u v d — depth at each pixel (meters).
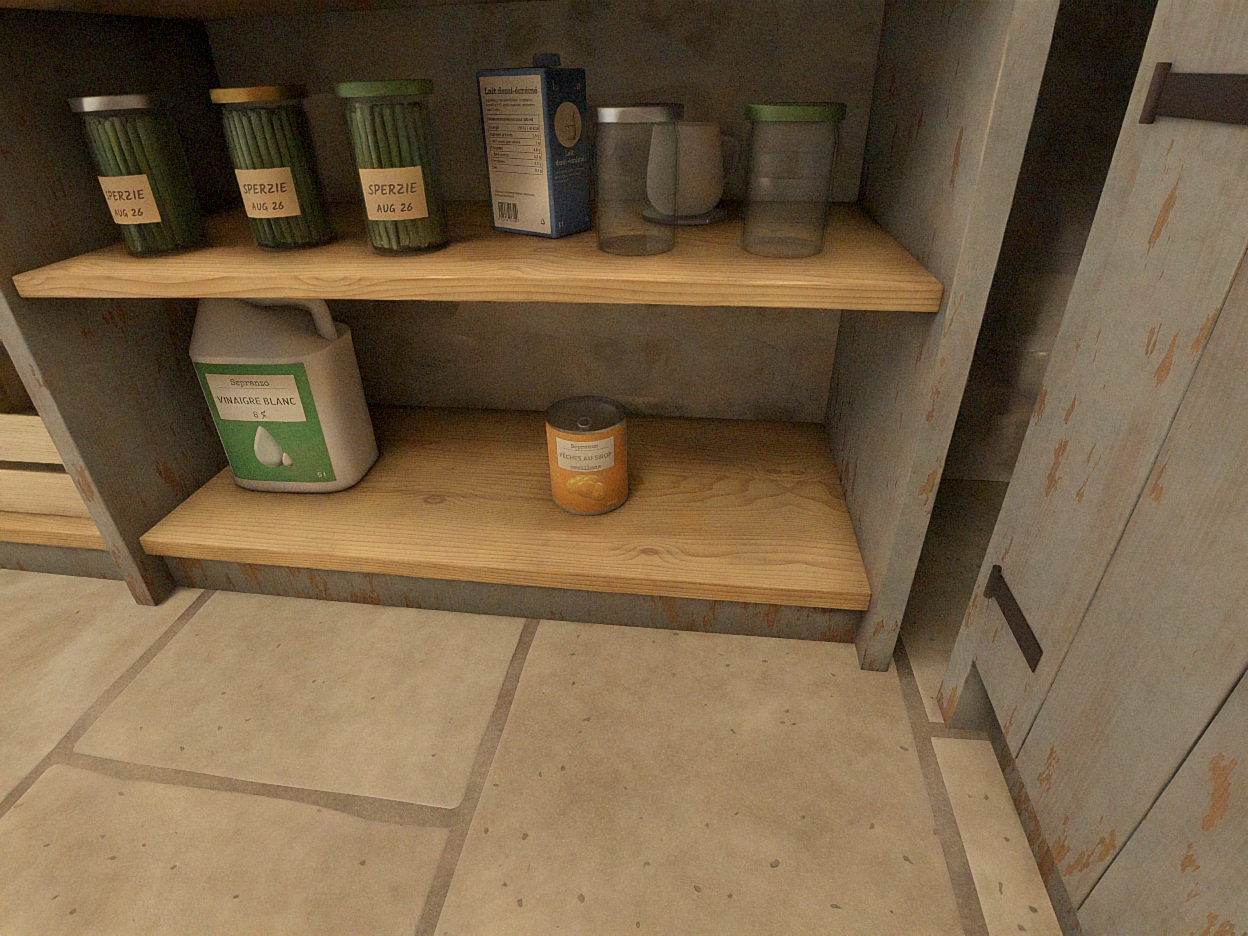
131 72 0.740
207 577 0.842
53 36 0.644
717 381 1.024
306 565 0.777
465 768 0.628
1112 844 0.372
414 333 1.048
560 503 0.831
